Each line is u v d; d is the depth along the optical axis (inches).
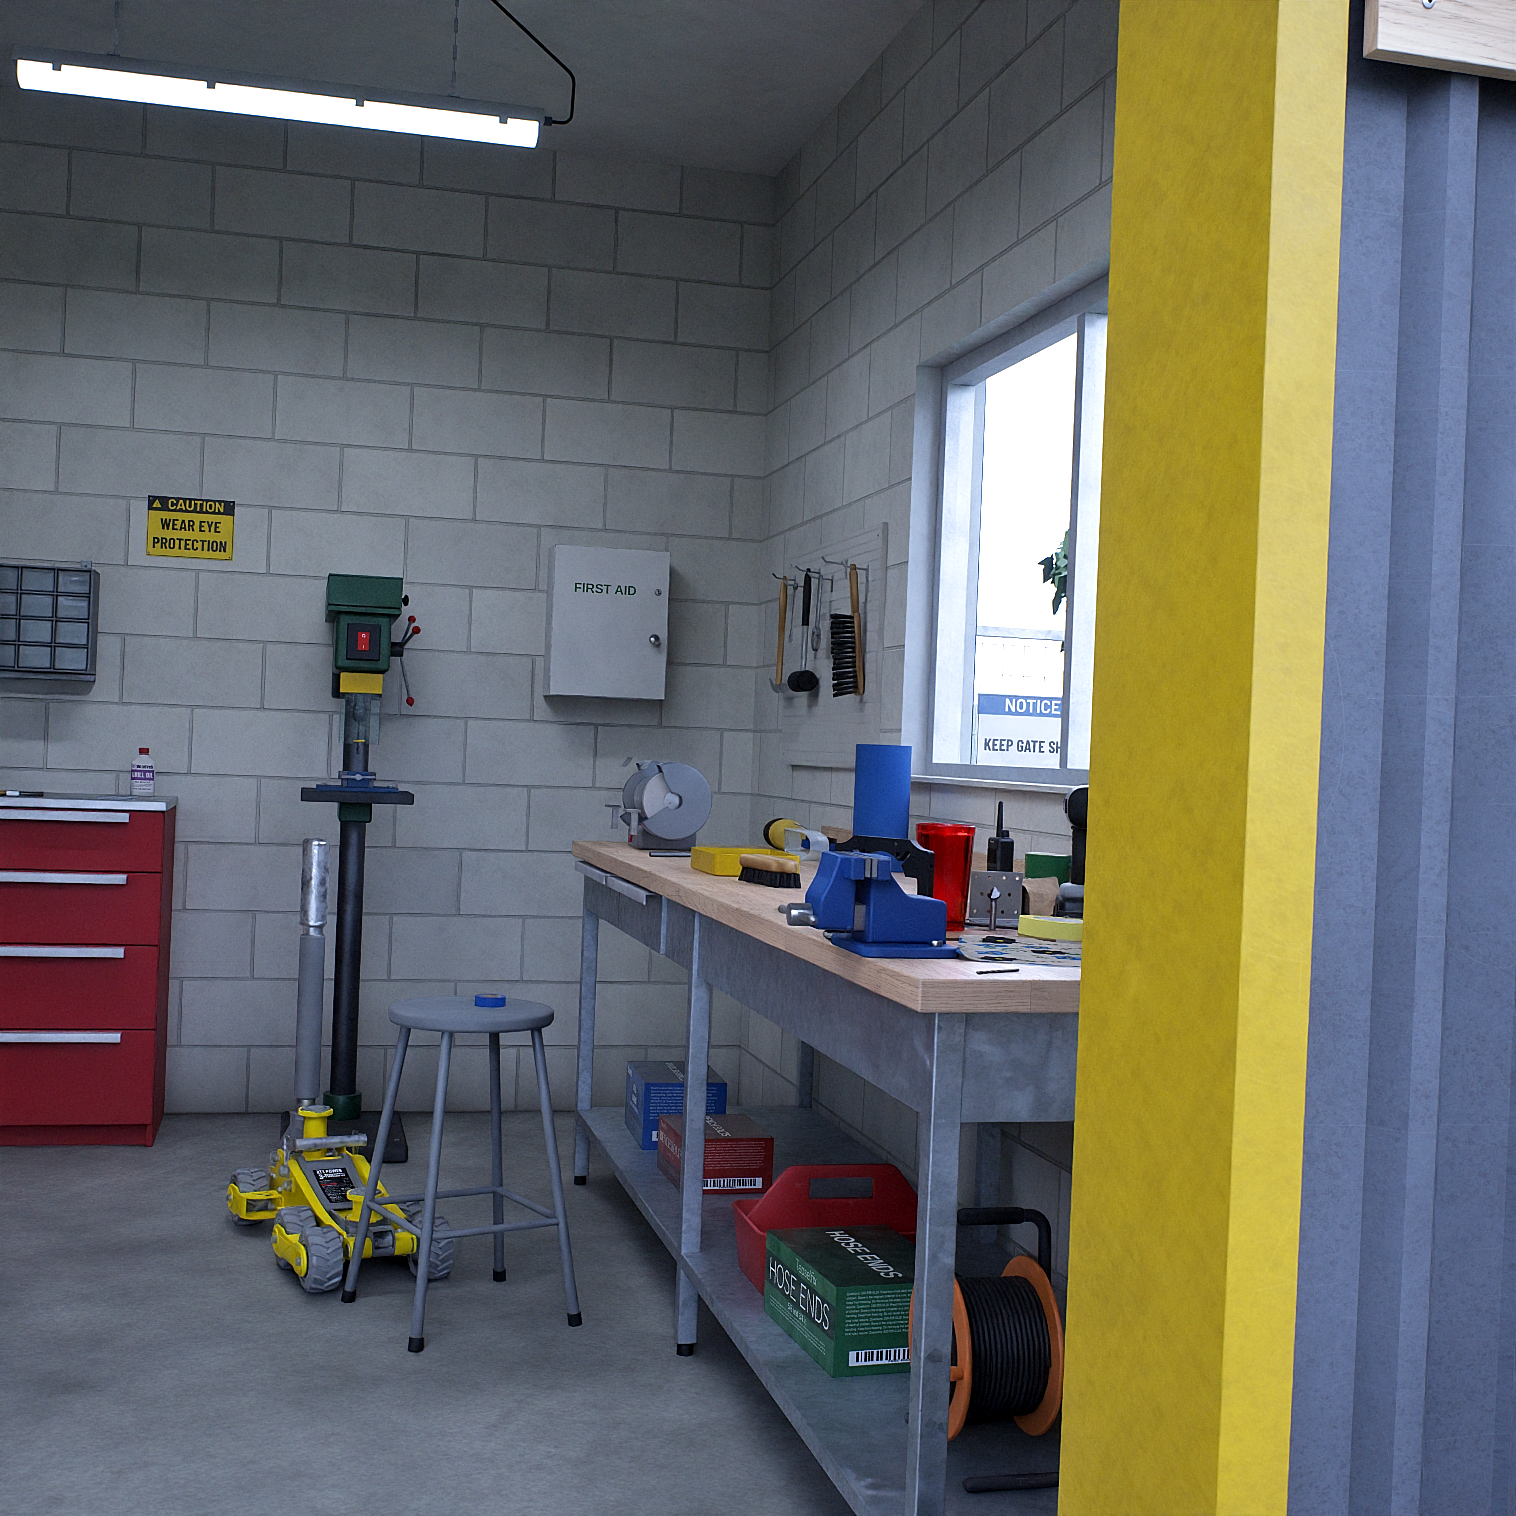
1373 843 40.76
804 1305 115.17
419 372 220.42
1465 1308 41.49
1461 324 40.29
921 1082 87.00
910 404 175.02
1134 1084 43.64
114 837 195.43
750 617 230.81
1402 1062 40.34
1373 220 40.57
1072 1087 86.51
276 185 216.08
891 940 92.72
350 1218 153.01
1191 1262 40.55
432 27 186.61
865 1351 110.70
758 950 118.51
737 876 145.15
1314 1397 40.58
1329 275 39.31
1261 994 39.13
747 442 230.42
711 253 228.99
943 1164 84.60
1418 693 40.31
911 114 178.14
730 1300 124.84
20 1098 193.44
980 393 175.31
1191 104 42.71
